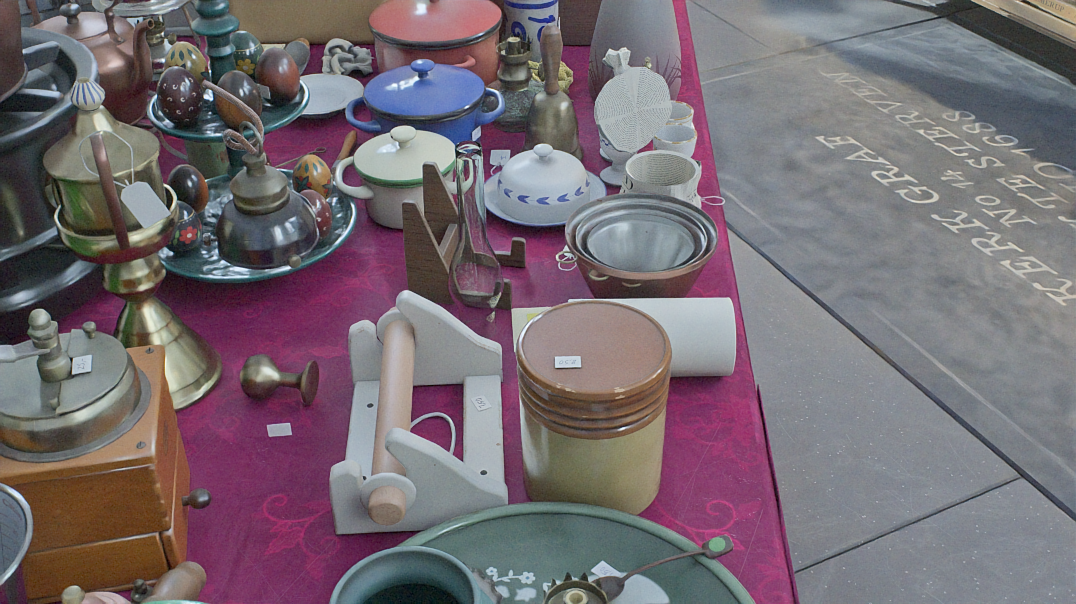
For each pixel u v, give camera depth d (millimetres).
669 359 832
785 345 2299
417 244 1085
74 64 1070
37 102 1006
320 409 997
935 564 1837
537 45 1533
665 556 829
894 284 2465
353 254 1192
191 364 1002
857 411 2136
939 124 3061
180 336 1001
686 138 1284
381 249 1201
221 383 1026
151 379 828
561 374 818
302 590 836
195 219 1116
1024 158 2906
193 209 1123
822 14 3685
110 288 951
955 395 2169
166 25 1647
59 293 1061
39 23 1341
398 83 1312
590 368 822
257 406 1001
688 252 1089
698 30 3591
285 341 1076
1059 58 3394
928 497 1956
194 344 1013
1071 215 2684
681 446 954
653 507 899
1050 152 2930
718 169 2877
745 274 2503
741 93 3225
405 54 1421
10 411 755
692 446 954
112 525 798
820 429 2097
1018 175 2837
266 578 845
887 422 2111
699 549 814
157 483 787
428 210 1149
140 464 769
